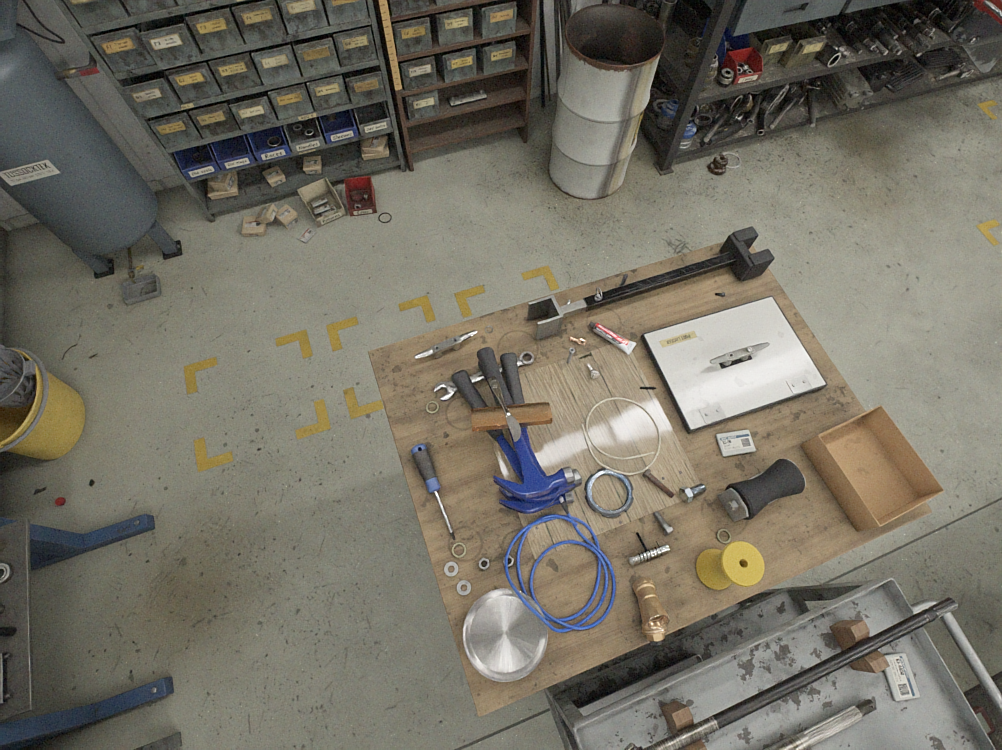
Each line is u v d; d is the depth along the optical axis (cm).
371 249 233.5
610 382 116.3
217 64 179.8
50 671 163.0
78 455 192.0
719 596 98.7
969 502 193.1
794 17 200.8
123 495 186.5
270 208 229.7
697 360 117.2
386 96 214.8
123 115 210.2
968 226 248.6
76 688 161.4
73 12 152.6
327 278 226.6
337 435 197.9
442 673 166.4
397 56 201.2
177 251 229.2
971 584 181.0
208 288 223.1
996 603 178.4
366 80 200.9
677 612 97.4
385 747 157.7
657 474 108.0
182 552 179.1
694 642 126.8
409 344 119.0
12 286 221.3
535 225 241.3
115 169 189.9
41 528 158.2
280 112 204.9
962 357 218.6
